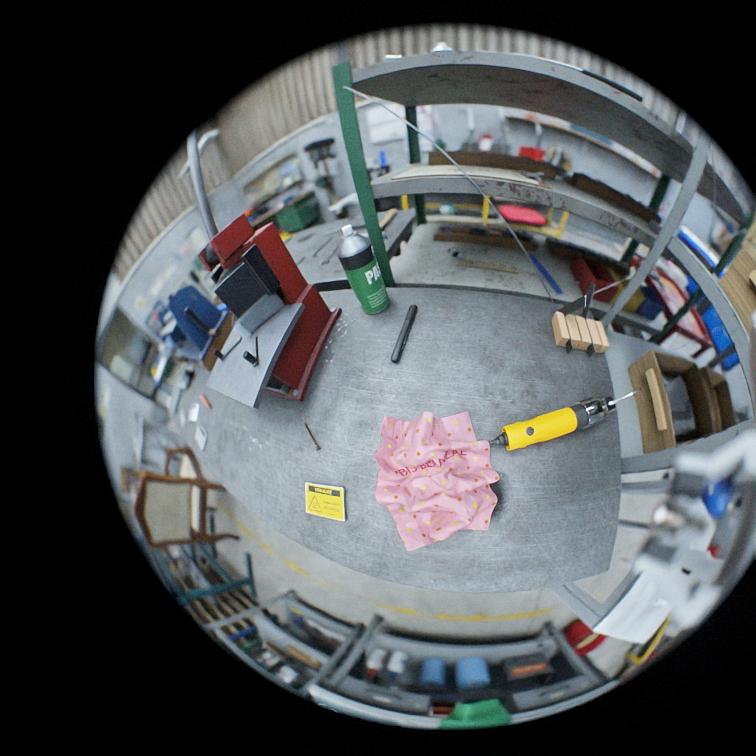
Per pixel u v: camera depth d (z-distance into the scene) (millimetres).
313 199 2056
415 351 372
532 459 283
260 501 233
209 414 306
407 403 328
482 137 1323
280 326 263
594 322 368
